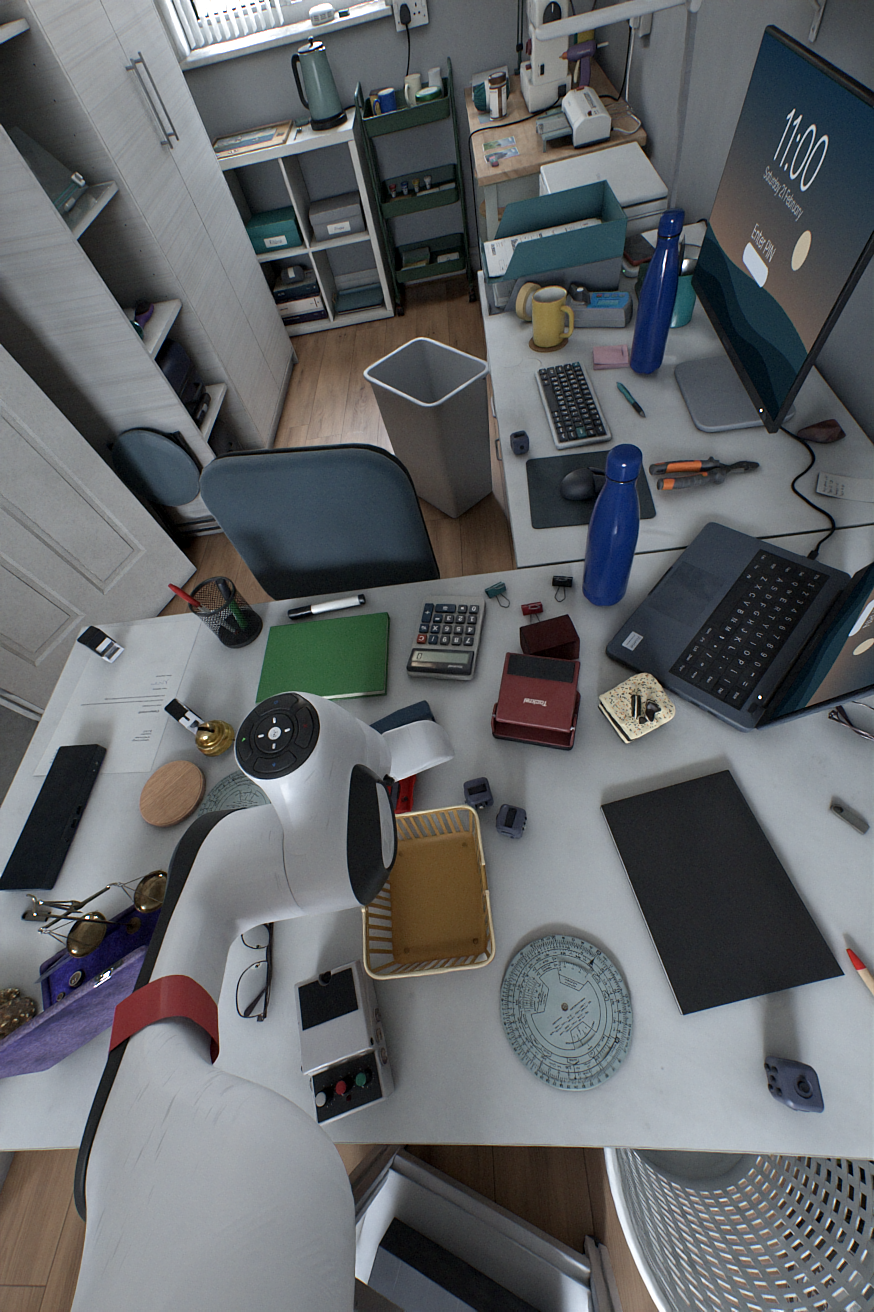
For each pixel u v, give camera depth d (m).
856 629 0.587
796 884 0.560
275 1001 0.586
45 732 0.847
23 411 1.431
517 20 2.264
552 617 0.797
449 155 2.681
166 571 1.975
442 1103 0.514
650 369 1.060
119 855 0.711
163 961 0.327
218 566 2.099
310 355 2.912
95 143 1.499
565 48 1.939
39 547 1.562
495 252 1.331
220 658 0.867
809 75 0.692
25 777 0.807
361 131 2.366
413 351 1.815
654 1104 0.488
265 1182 0.209
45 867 0.696
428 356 1.831
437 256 2.929
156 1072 0.263
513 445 0.991
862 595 0.643
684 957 0.534
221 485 0.845
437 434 1.672
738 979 0.517
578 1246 0.957
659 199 1.428
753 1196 0.877
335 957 0.599
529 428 1.052
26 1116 0.572
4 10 1.293
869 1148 0.453
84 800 0.757
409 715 0.689
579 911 0.582
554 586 0.828
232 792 0.725
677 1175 0.973
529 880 0.607
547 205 1.325
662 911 0.559
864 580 0.674
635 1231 0.577
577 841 0.621
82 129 1.476
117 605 1.839
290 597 1.105
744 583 0.752
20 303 1.459
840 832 0.579
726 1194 0.909
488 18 2.327
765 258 0.794
